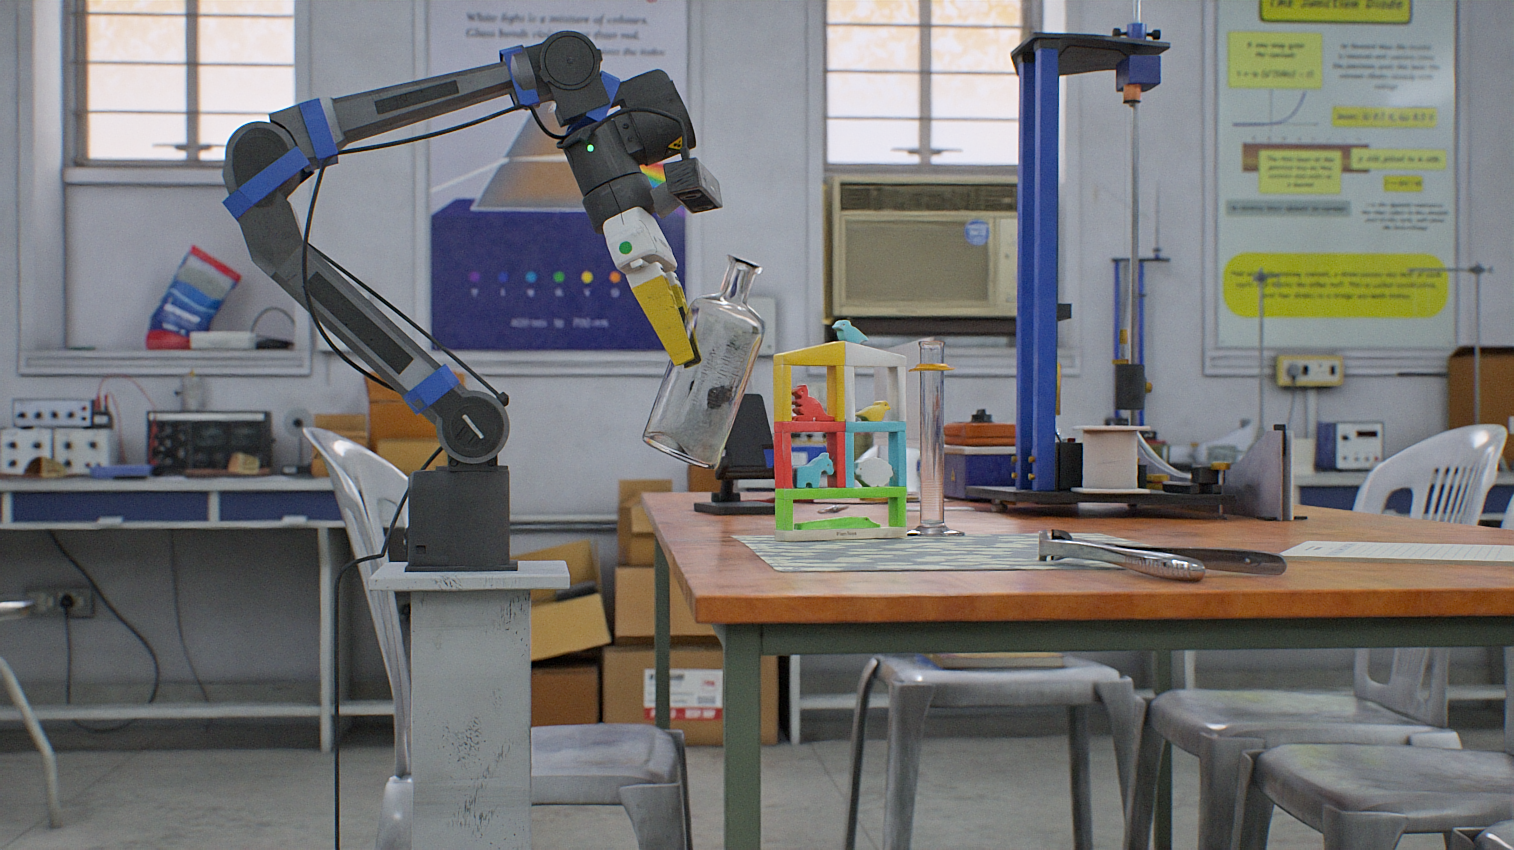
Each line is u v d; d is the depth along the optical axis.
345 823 4.176
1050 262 2.395
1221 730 2.775
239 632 5.509
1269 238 5.749
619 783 2.398
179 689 5.460
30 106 5.443
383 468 2.742
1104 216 5.711
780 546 1.792
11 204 5.447
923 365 1.950
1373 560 1.594
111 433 5.303
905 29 6.037
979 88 6.058
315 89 5.516
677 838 2.386
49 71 5.593
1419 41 5.783
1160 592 1.330
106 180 5.728
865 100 6.028
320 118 1.588
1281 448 2.255
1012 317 5.841
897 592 1.320
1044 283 2.394
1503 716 5.662
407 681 2.638
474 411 1.612
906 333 5.839
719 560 1.630
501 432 1.615
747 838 1.329
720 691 5.161
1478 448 2.943
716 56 5.611
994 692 3.333
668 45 5.595
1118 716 3.350
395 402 5.328
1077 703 3.354
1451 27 5.791
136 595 5.484
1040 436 2.392
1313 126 5.758
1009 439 2.832
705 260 5.613
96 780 4.684
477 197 5.552
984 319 5.835
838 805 4.363
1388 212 5.779
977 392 5.683
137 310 5.767
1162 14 5.721
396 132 5.536
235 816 4.252
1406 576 1.449
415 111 1.623
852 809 3.705
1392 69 5.777
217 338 5.515
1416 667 2.948
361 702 5.168
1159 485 2.521
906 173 5.963
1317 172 5.760
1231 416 5.748
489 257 5.556
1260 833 2.644
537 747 2.661
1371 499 3.161
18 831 4.100
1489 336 5.813
